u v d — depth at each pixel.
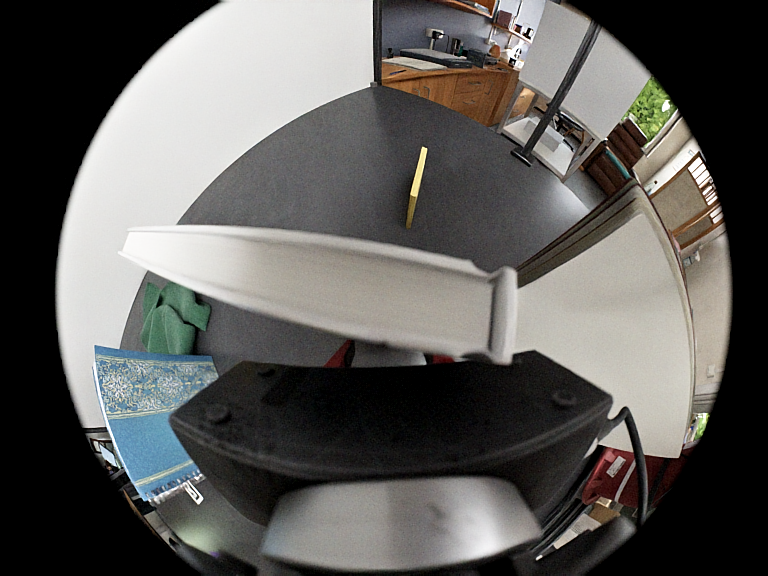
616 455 0.135
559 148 1.269
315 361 0.236
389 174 0.314
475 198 0.308
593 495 0.119
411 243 0.280
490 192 0.314
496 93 1.017
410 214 0.250
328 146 0.335
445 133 0.358
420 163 0.231
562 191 0.338
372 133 0.348
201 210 0.296
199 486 0.143
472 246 0.283
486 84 0.852
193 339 0.213
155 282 0.250
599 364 0.093
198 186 0.291
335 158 0.324
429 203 0.299
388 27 0.425
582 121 0.631
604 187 1.386
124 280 0.184
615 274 0.057
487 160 0.340
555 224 0.307
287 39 0.145
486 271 0.274
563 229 0.306
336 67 0.304
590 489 0.132
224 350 0.231
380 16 0.172
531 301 0.125
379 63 0.352
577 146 1.790
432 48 0.683
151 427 0.063
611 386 0.087
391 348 0.244
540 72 0.547
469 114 1.108
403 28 0.456
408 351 0.243
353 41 0.242
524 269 0.149
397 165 0.321
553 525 0.134
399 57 0.642
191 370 0.170
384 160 0.323
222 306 0.247
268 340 0.239
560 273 0.089
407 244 0.279
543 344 0.142
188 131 0.169
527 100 1.449
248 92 0.214
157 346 0.193
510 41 0.695
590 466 0.173
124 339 0.200
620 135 0.869
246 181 0.312
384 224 0.286
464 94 0.860
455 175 0.320
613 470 0.114
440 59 0.565
